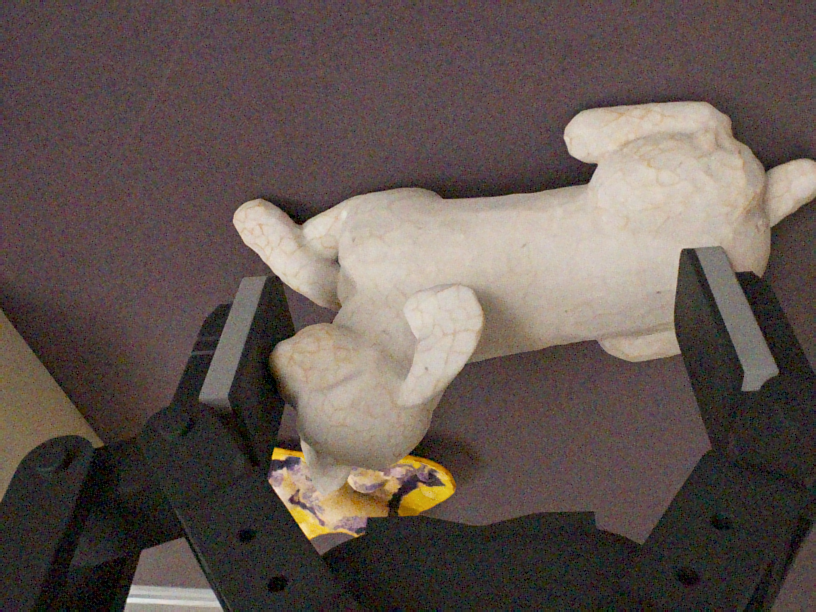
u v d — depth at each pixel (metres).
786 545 0.106
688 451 0.247
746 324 0.132
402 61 0.162
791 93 0.166
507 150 0.176
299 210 0.188
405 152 0.177
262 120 0.172
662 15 0.155
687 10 0.154
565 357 0.220
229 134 0.174
